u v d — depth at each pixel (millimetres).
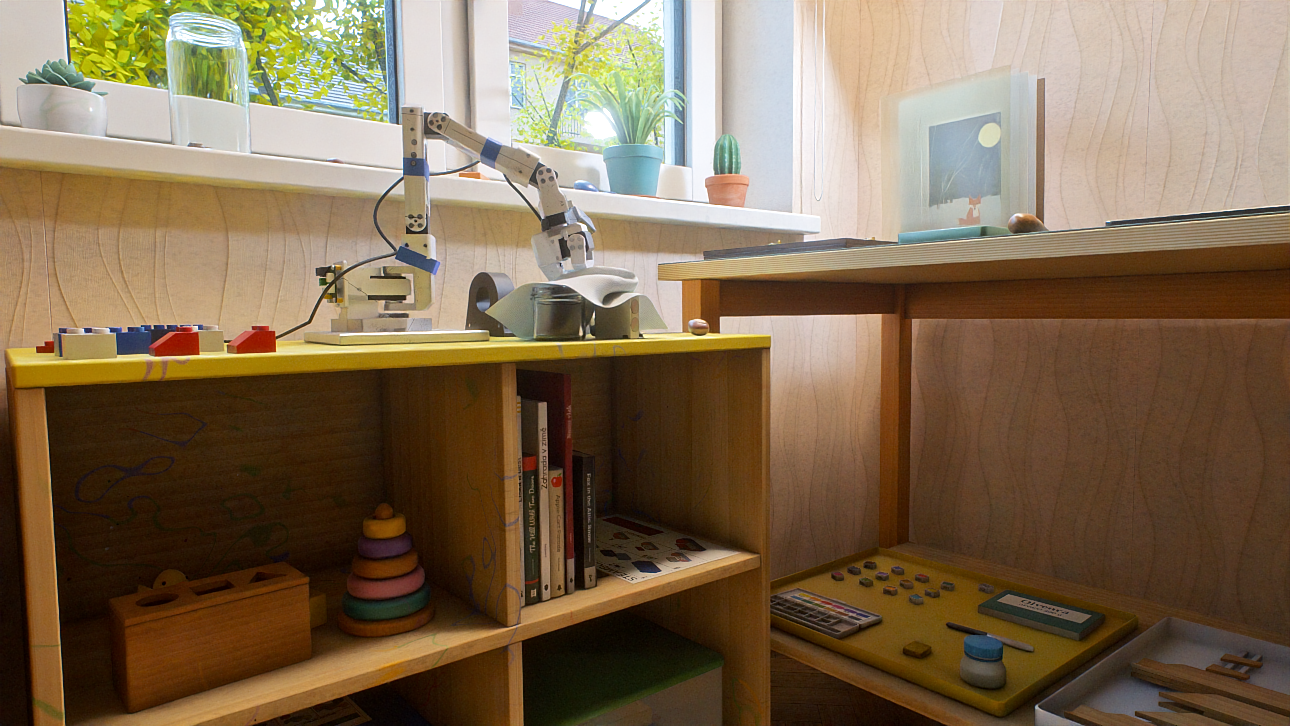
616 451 1329
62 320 877
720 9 1747
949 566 1433
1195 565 1306
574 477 955
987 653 1000
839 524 1788
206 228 960
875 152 1727
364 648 793
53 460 861
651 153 1426
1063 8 1416
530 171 925
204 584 750
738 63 1726
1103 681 1021
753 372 1078
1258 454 1233
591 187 1345
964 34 1559
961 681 1024
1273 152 1200
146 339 688
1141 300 1273
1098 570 1421
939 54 1601
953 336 1609
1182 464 1312
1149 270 1118
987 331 1554
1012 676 1037
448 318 1163
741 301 1323
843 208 1739
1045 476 1483
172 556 937
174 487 934
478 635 821
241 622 726
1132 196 1347
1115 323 1377
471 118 1378
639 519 1272
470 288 1117
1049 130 1445
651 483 1261
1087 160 1398
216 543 966
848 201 1748
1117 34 1352
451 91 1360
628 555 1083
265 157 957
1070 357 1437
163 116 1079
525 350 829
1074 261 876
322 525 1044
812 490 1721
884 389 1634
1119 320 1372
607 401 1330
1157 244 732
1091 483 1422
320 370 699
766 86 1668
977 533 1593
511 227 1222
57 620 592
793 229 1570
